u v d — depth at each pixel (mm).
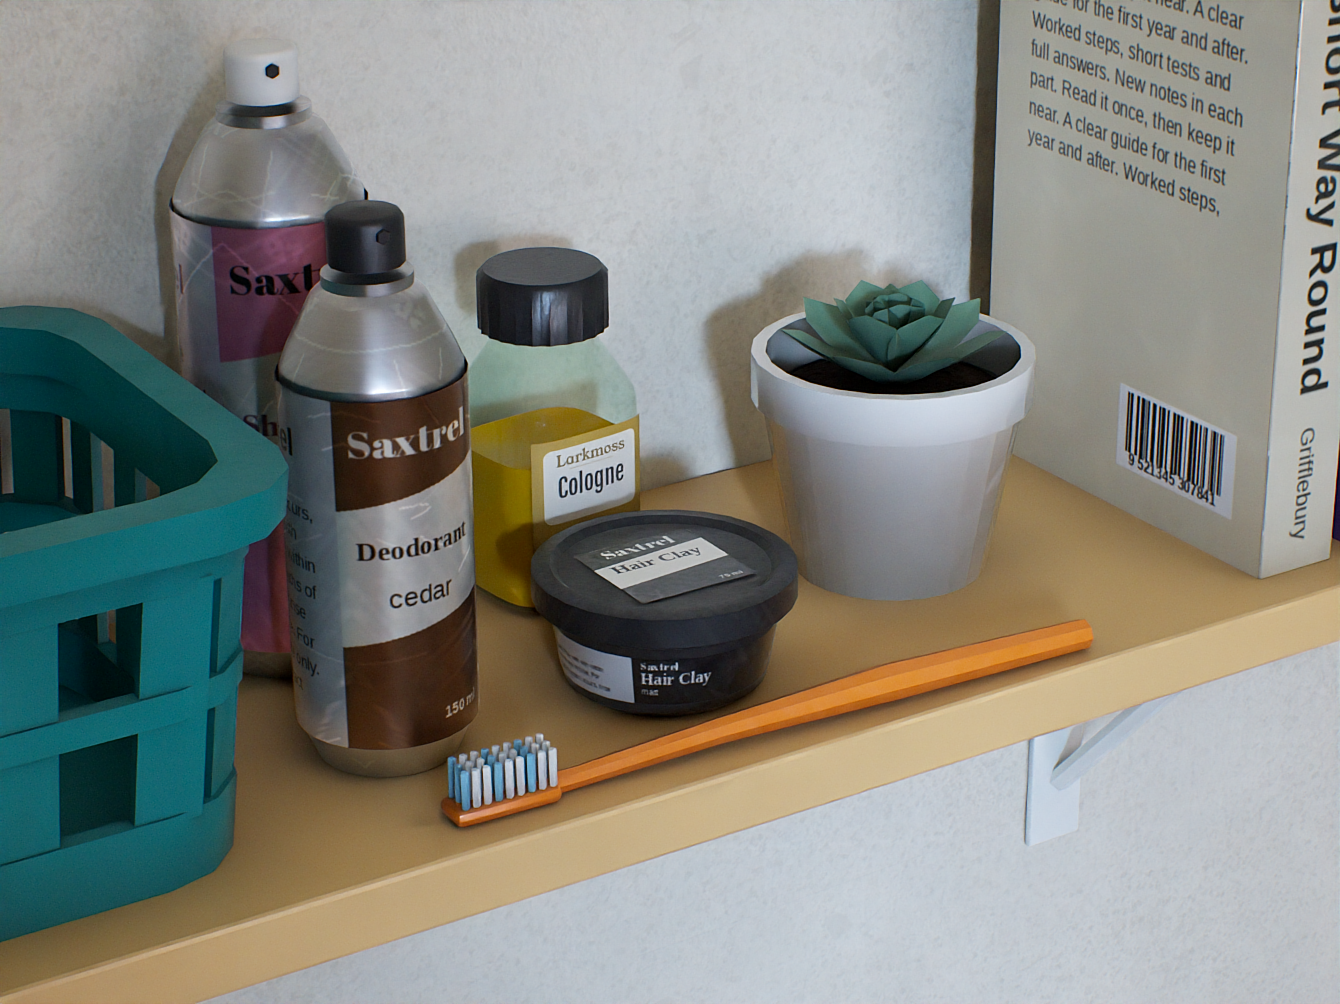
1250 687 1127
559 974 995
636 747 774
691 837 776
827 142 942
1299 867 1176
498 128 878
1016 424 866
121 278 830
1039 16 912
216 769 725
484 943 974
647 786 770
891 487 850
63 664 814
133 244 828
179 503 682
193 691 706
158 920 712
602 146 898
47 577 664
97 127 812
